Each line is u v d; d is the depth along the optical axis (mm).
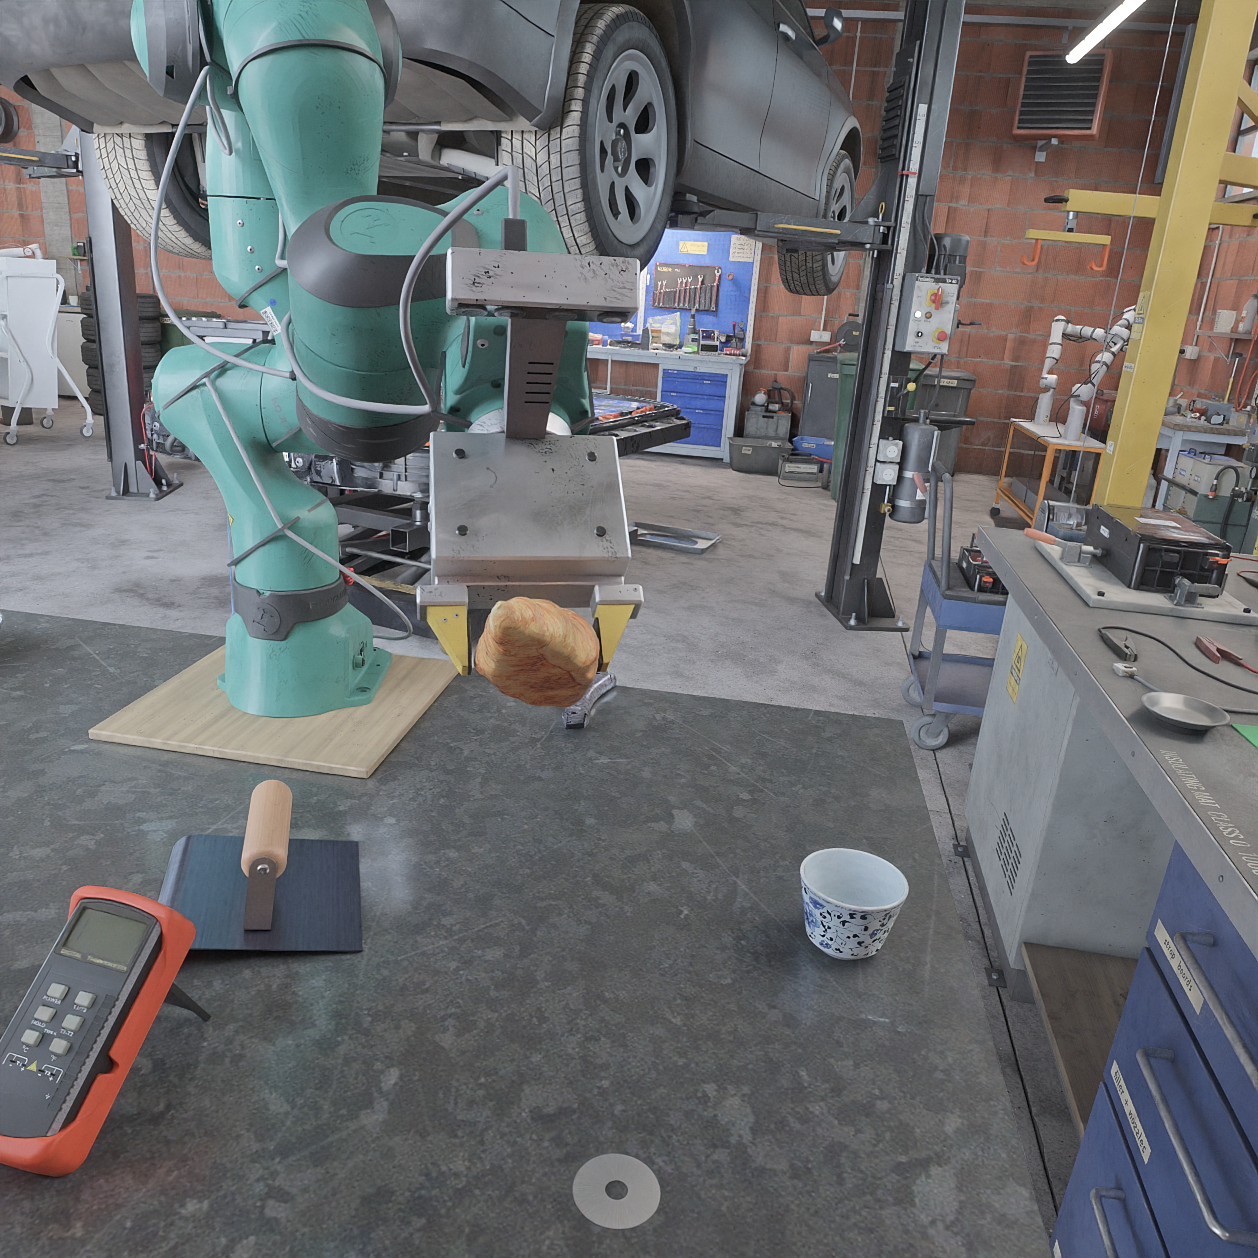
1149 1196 1101
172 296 9674
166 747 992
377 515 3726
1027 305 8311
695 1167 561
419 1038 643
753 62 3729
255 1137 559
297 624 1044
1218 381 6478
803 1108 608
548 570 522
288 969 697
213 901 738
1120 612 1822
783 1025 678
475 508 517
